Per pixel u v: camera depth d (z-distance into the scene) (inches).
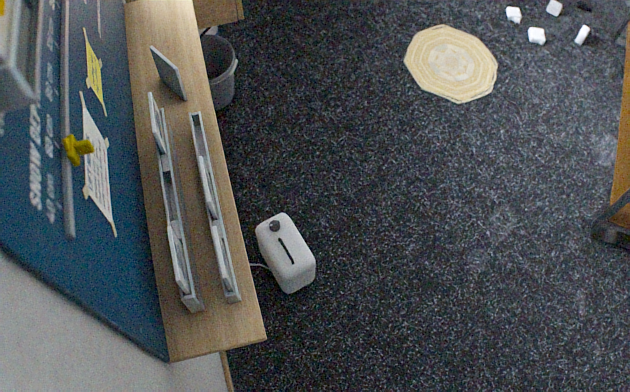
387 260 76.32
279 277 68.05
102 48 36.68
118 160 34.84
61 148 23.12
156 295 36.76
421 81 90.89
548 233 78.33
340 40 94.87
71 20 29.14
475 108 88.54
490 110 88.42
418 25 96.95
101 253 25.99
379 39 95.13
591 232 77.44
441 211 79.86
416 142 85.28
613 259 76.37
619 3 102.39
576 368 69.00
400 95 89.45
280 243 67.97
